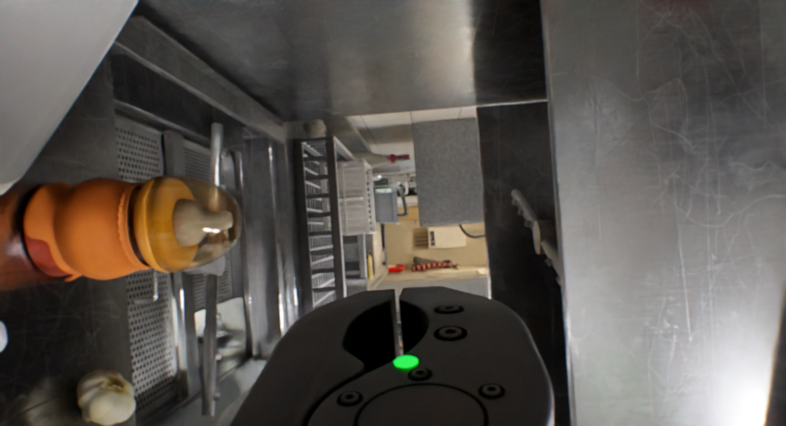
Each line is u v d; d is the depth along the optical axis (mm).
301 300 1288
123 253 414
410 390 111
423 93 1048
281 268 1208
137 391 746
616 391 523
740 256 516
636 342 522
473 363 120
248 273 1140
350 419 103
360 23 676
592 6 526
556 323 1167
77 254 408
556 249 784
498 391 107
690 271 519
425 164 1796
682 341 519
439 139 1794
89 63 338
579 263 526
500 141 1177
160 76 808
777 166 515
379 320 169
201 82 778
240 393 1043
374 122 1759
